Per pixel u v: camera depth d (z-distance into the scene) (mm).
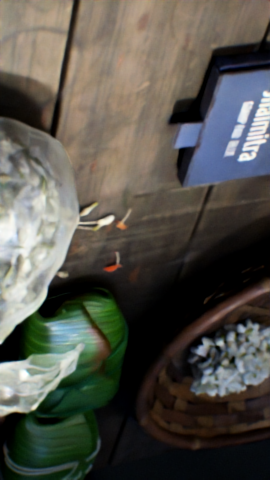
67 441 1017
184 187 824
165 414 1056
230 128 753
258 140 775
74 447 1022
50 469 1025
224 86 714
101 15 652
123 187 798
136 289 920
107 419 1106
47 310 896
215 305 885
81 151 748
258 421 1249
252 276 902
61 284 874
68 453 1022
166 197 827
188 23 683
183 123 733
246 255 936
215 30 696
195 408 1091
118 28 665
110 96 713
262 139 776
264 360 1012
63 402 916
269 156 796
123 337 902
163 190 818
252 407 1130
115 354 899
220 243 906
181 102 743
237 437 1115
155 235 864
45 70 673
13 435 1010
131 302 935
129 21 664
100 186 787
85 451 1029
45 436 1008
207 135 750
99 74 693
